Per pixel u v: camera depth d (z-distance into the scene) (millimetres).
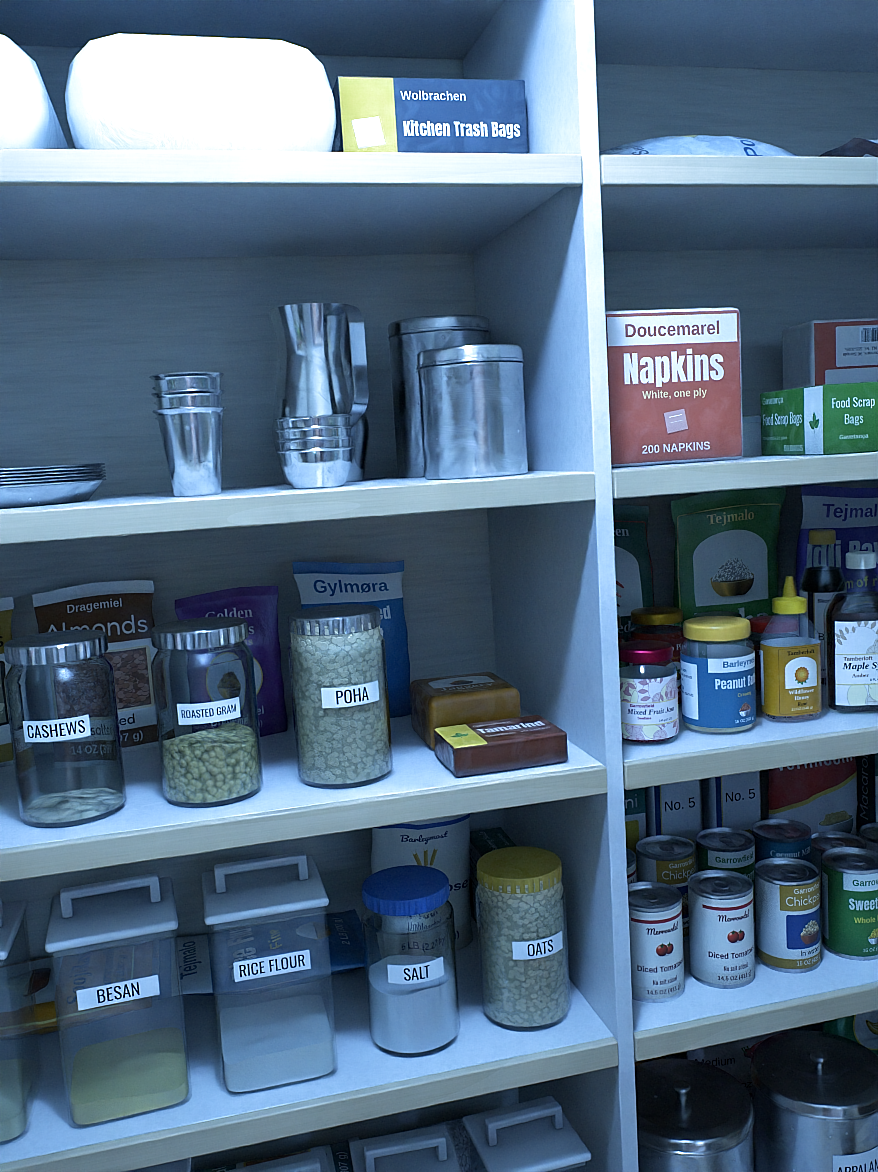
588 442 1033
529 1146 1169
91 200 972
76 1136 996
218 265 1278
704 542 1400
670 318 1105
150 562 1297
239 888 1075
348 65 1290
